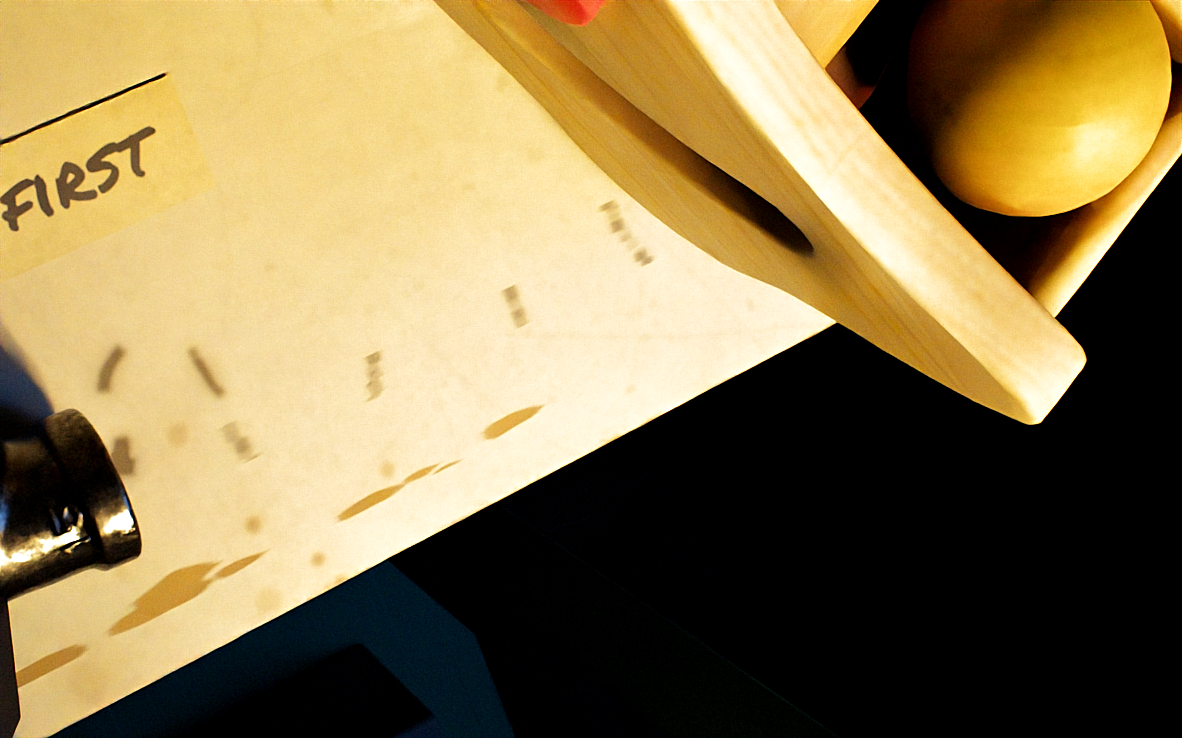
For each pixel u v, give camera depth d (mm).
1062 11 320
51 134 364
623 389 429
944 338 338
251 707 951
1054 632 1478
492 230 408
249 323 389
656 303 428
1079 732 1510
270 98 381
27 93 361
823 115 315
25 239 366
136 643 392
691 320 433
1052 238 350
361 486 407
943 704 1444
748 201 366
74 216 369
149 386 383
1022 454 1429
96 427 380
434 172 399
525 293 414
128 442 382
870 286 343
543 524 1266
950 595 1426
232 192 382
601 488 1279
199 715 949
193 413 388
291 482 400
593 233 418
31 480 348
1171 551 1513
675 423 1294
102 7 364
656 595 1315
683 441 1300
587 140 397
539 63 370
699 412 1300
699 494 1314
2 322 368
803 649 1378
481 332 411
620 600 757
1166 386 1476
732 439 1316
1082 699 1504
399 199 397
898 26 352
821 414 1344
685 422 1297
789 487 1344
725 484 1321
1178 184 1438
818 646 1383
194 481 390
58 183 366
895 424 1373
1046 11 320
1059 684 1490
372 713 910
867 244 325
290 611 959
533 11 343
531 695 1288
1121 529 1486
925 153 337
